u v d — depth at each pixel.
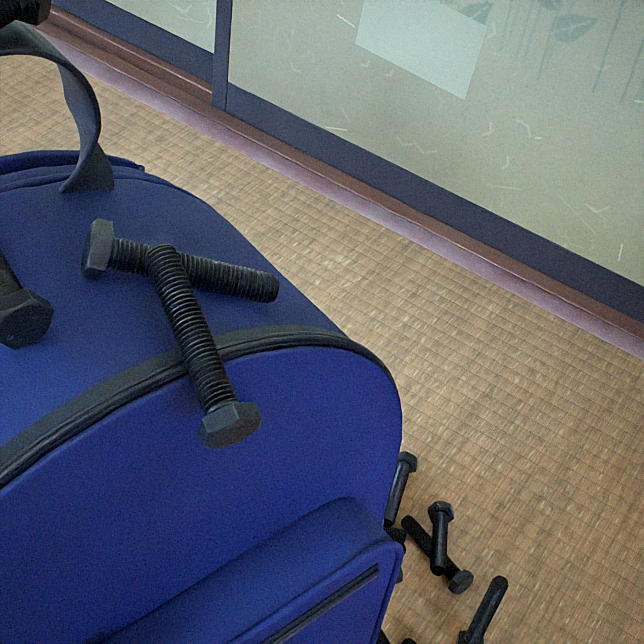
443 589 0.770
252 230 1.038
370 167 1.102
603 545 0.817
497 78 0.954
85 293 0.357
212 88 1.173
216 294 0.378
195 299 0.340
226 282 0.373
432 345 0.953
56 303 0.352
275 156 1.131
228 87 1.157
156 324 0.353
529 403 0.916
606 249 0.989
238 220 1.046
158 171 1.088
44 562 0.341
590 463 0.875
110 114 1.151
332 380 0.399
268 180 1.100
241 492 0.403
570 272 1.027
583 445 0.889
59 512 0.330
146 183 0.433
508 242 1.051
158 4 1.198
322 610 0.446
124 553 0.371
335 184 1.109
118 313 0.353
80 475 0.326
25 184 0.398
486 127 0.990
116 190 0.414
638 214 0.948
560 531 0.821
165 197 0.430
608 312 1.016
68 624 0.377
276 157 1.130
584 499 0.847
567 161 0.960
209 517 0.398
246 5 1.077
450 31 0.954
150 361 0.338
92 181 0.404
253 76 1.127
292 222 1.055
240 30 1.101
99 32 1.268
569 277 1.032
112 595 0.386
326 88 1.077
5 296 0.328
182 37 1.206
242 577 0.429
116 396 0.324
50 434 0.315
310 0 1.027
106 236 0.352
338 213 1.075
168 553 0.394
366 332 0.954
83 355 0.337
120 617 0.401
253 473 0.400
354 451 0.453
